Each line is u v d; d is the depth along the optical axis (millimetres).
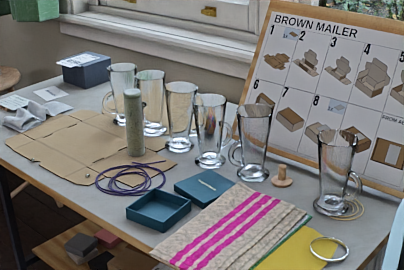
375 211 1012
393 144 1053
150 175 1151
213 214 992
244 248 895
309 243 928
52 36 2232
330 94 1149
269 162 1199
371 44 1107
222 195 1043
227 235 931
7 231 2276
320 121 1155
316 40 1185
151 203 1051
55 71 2303
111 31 1895
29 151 1261
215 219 979
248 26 1656
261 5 1575
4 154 1256
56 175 1162
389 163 1053
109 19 1969
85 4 2106
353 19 1138
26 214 2397
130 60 1939
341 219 989
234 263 865
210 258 875
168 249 902
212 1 1714
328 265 873
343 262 878
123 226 987
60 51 2227
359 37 1125
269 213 992
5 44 2536
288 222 972
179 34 1746
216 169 1176
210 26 1739
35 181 1151
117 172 1165
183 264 867
